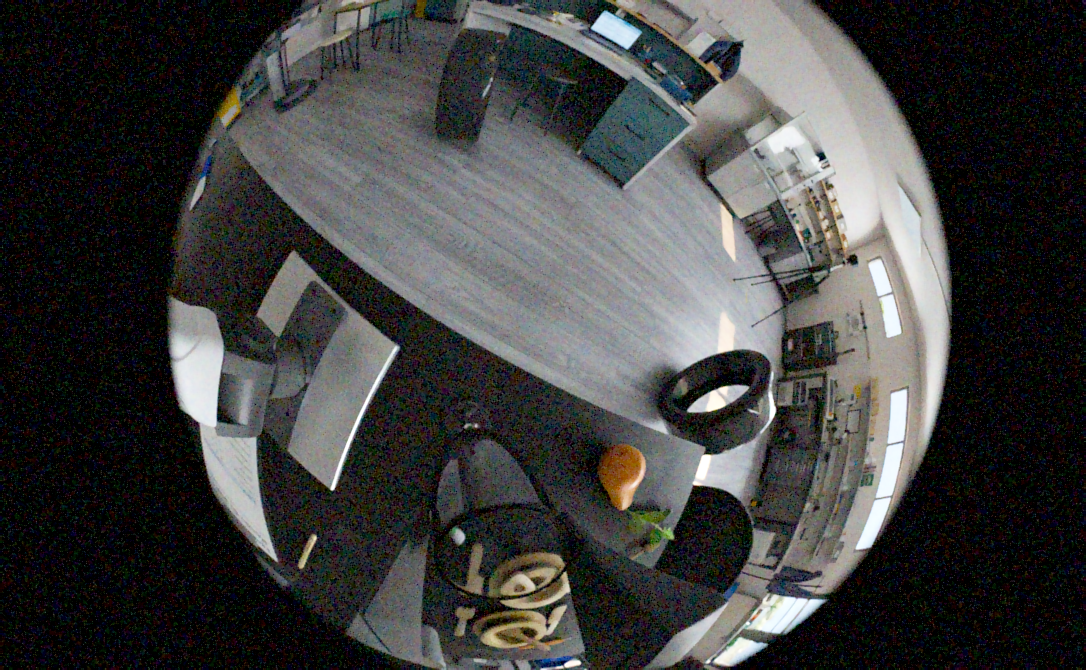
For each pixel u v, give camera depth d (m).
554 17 0.748
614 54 0.828
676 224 1.800
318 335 0.166
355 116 0.851
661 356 1.375
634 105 1.010
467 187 1.095
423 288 0.910
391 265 0.865
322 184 0.736
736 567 0.257
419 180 0.990
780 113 1.280
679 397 1.355
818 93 0.765
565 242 1.264
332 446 0.150
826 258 2.429
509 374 0.275
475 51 0.571
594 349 1.186
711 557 0.336
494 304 1.029
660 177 1.909
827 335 1.890
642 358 1.306
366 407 0.189
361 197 0.840
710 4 0.703
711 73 0.821
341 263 0.211
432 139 1.063
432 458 0.212
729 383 1.246
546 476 0.260
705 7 0.778
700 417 0.848
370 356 0.199
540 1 0.773
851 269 1.869
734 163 1.945
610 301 1.298
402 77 1.044
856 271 1.755
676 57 0.921
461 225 1.041
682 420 0.911
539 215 1.236
